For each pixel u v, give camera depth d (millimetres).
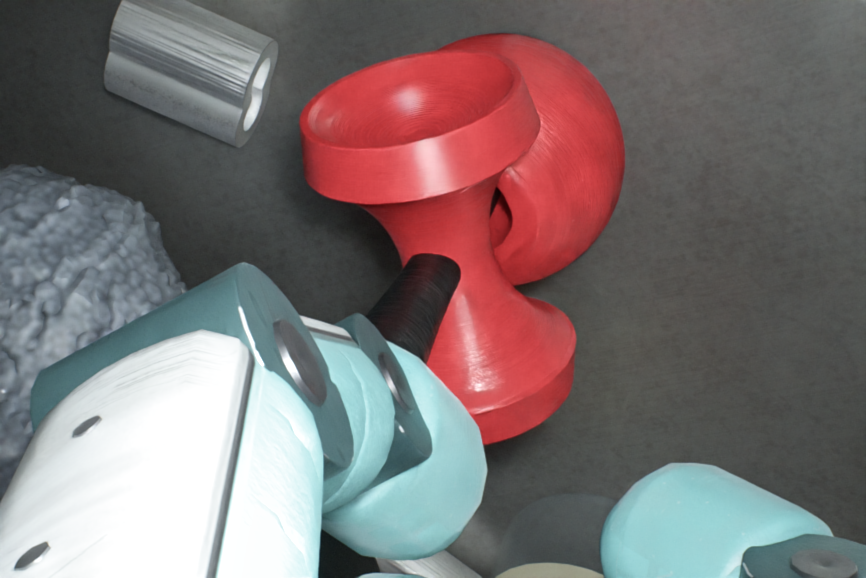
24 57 405
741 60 338
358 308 417
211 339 101
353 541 158
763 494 166
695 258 372
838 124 340
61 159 421
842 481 396
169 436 86
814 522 163
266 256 417
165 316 108
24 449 378
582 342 398
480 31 355
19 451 377
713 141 352
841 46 329
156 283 394
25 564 77
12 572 78
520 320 308
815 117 340
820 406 384
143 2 364
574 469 424
